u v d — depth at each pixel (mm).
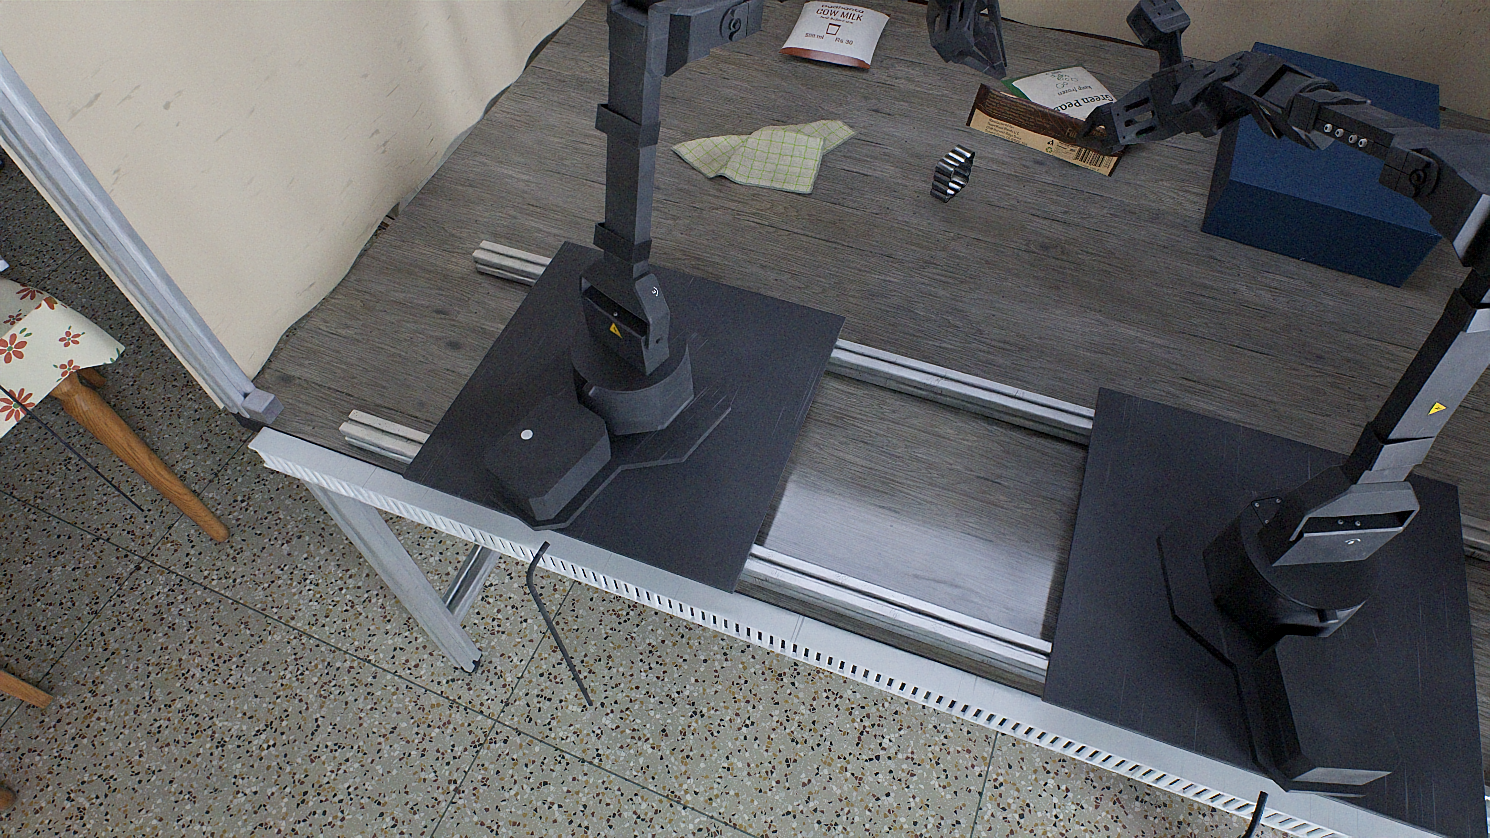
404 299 1131
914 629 847
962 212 1215
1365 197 1093
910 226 1199
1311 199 1091
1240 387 1039
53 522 1990
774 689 1762
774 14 1501
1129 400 985
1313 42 1339
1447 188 566
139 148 841
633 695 1757
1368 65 1340
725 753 1692
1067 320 1101
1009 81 1347
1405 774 753
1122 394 990
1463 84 1313
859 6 1513
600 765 1680
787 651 898
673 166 1275
